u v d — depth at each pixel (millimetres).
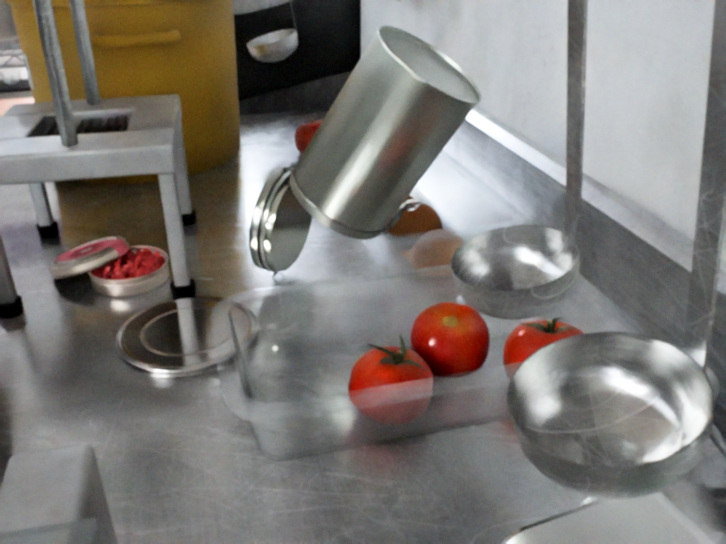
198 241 823
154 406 543
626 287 648
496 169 904
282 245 698
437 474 475
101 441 506
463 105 572
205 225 866
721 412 533
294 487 465
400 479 471
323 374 581
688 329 280
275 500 454
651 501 373
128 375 580
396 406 495
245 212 904
